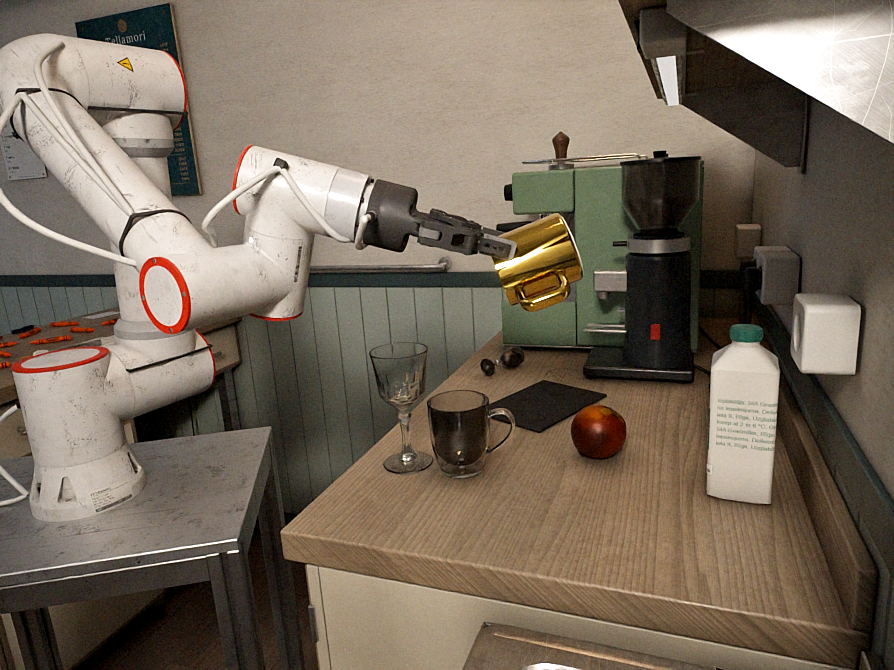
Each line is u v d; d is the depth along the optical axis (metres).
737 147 1.478
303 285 0.721
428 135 1.743
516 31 1.592
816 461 0.681
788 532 0.656
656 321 1.106
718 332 1.440
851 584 0.517
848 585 0.526
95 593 0.745
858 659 0.520
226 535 0.769
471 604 0.649
